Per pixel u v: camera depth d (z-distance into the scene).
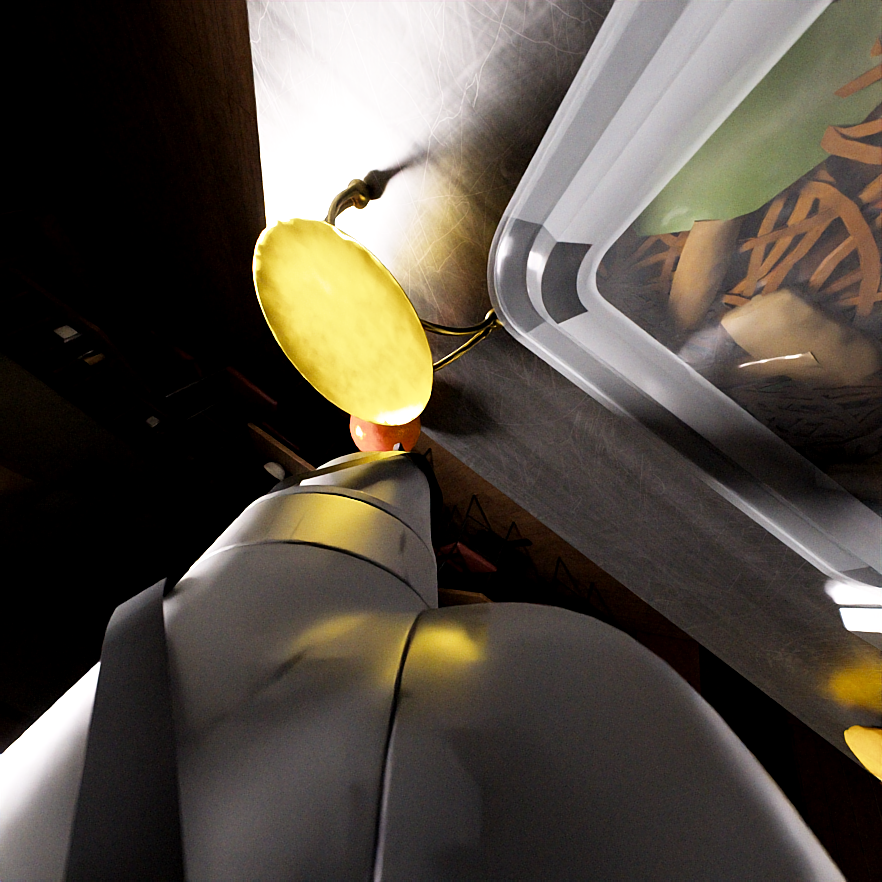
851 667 0.226
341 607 0.055
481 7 0.088
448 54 0.098
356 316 0.128
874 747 0.250
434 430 0.264
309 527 0.069
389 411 0.163
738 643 0.279
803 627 0.219
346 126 0.127
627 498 0.209
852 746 0.264
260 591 0.054
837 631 0.205
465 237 0.136
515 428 0.212
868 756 0.252
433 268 0.155
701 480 0.170
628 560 0.266
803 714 0.320
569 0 0.081
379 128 0.122
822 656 0.233
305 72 0.120
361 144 0.129
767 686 0.313
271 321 0.152
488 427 0.226
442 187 0.126
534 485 0.252
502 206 0.121
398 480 0.112
